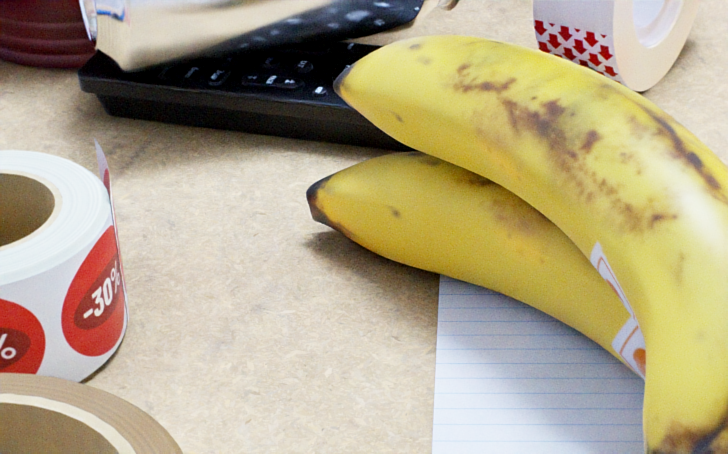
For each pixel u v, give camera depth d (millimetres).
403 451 439
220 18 550
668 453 384
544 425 445
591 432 442
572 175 421
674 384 384
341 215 506
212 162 567
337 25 569
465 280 491
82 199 470
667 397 384
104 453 378
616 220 408
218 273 512
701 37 627
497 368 466
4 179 485
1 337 448
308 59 587
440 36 479
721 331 383
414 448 440
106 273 467
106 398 385
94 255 458
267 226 533
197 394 463
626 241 405
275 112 568
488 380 462
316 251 519
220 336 485
